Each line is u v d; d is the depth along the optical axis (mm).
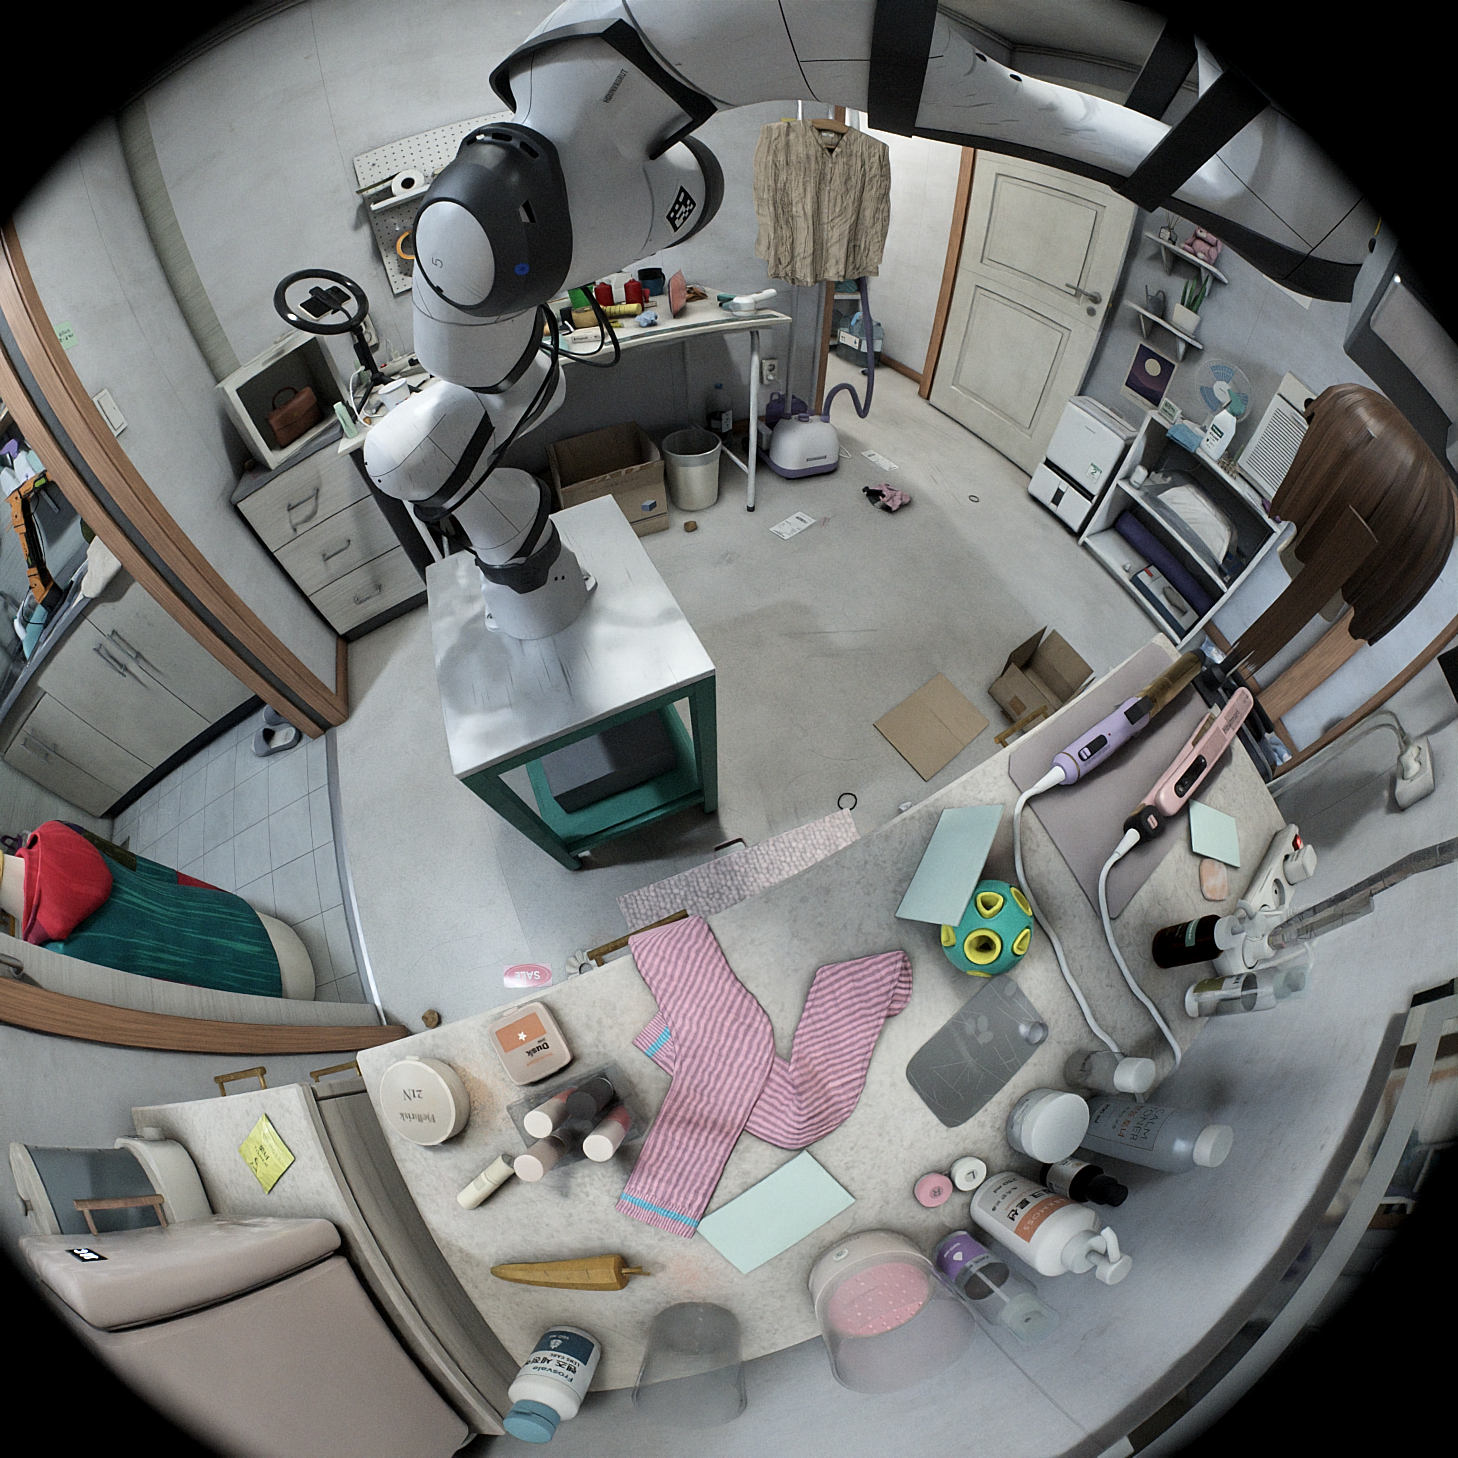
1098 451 1309
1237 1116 158
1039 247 1029
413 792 1247
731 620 1463
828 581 1527
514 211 129
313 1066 600
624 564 772
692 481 1597
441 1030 335
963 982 336
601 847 1161
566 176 129
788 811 1182
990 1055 303
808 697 1327
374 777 1274
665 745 997
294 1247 136
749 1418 125
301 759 1317
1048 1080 284
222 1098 233
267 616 1033
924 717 1277
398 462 383
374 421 906
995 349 1608
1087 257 886
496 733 637
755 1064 314
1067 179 655
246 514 931
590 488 1385
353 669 1474
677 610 719
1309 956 176
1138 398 1214
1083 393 1459
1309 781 457
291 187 424
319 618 1369
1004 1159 257
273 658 1042
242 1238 114
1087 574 1551
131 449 456
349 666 1482
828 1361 178
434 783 1258
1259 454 731
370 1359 94
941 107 66
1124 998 304
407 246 801
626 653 686
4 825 531
